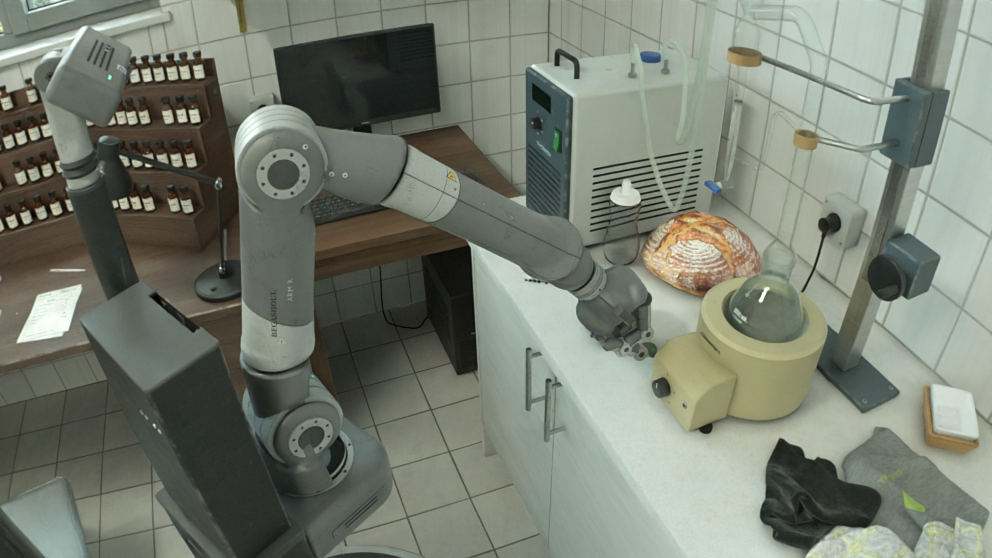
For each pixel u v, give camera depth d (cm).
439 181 80.3
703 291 130.1
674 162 140.7
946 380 109.0
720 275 128.5
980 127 90.9
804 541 82.5
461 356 237.8
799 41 125.6
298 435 88.1
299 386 85.6
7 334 145.8
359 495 95.7
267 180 69.6
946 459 94.9
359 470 98.5
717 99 135.7
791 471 95.3
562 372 115.3
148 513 189.9
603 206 139.9
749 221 155.4
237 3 187.4
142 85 170.0
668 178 142.5
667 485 95.3
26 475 197.0
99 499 192.3
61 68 54.8
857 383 109.0
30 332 146.4
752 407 101.7
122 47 72.0
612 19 192.1
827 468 95.6
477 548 185.3
